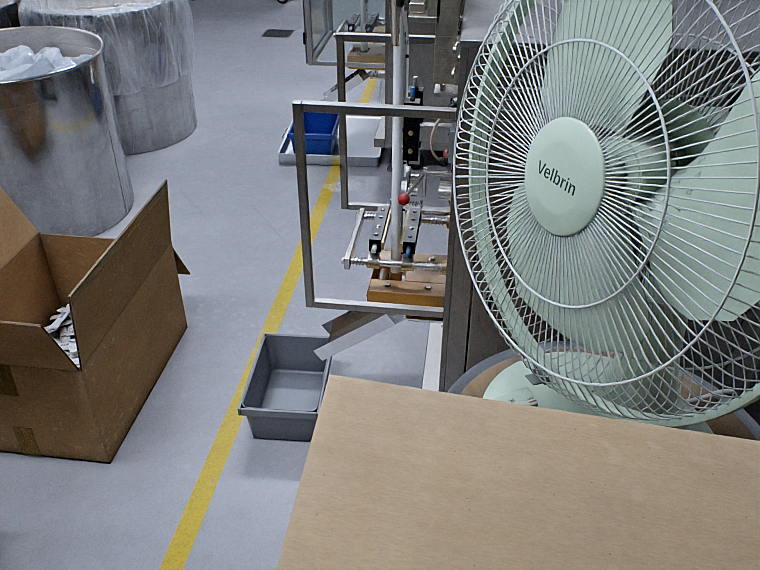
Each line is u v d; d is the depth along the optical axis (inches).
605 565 8.95
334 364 81.98
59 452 69.85
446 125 55.65
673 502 9.88
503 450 10.36
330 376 11.31
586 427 10.91
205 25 196.44
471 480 9.85
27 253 80.37
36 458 70.61
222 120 141.20
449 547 8.93
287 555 8.60
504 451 10.35
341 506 9.27
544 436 10.67
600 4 25.72
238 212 110.98
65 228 101.60
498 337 56.76
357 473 9.74
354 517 9.15
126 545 62.55
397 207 61.41
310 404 76.49
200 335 86.30
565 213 23.94
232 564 61.02
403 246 60.48
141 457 70.71
